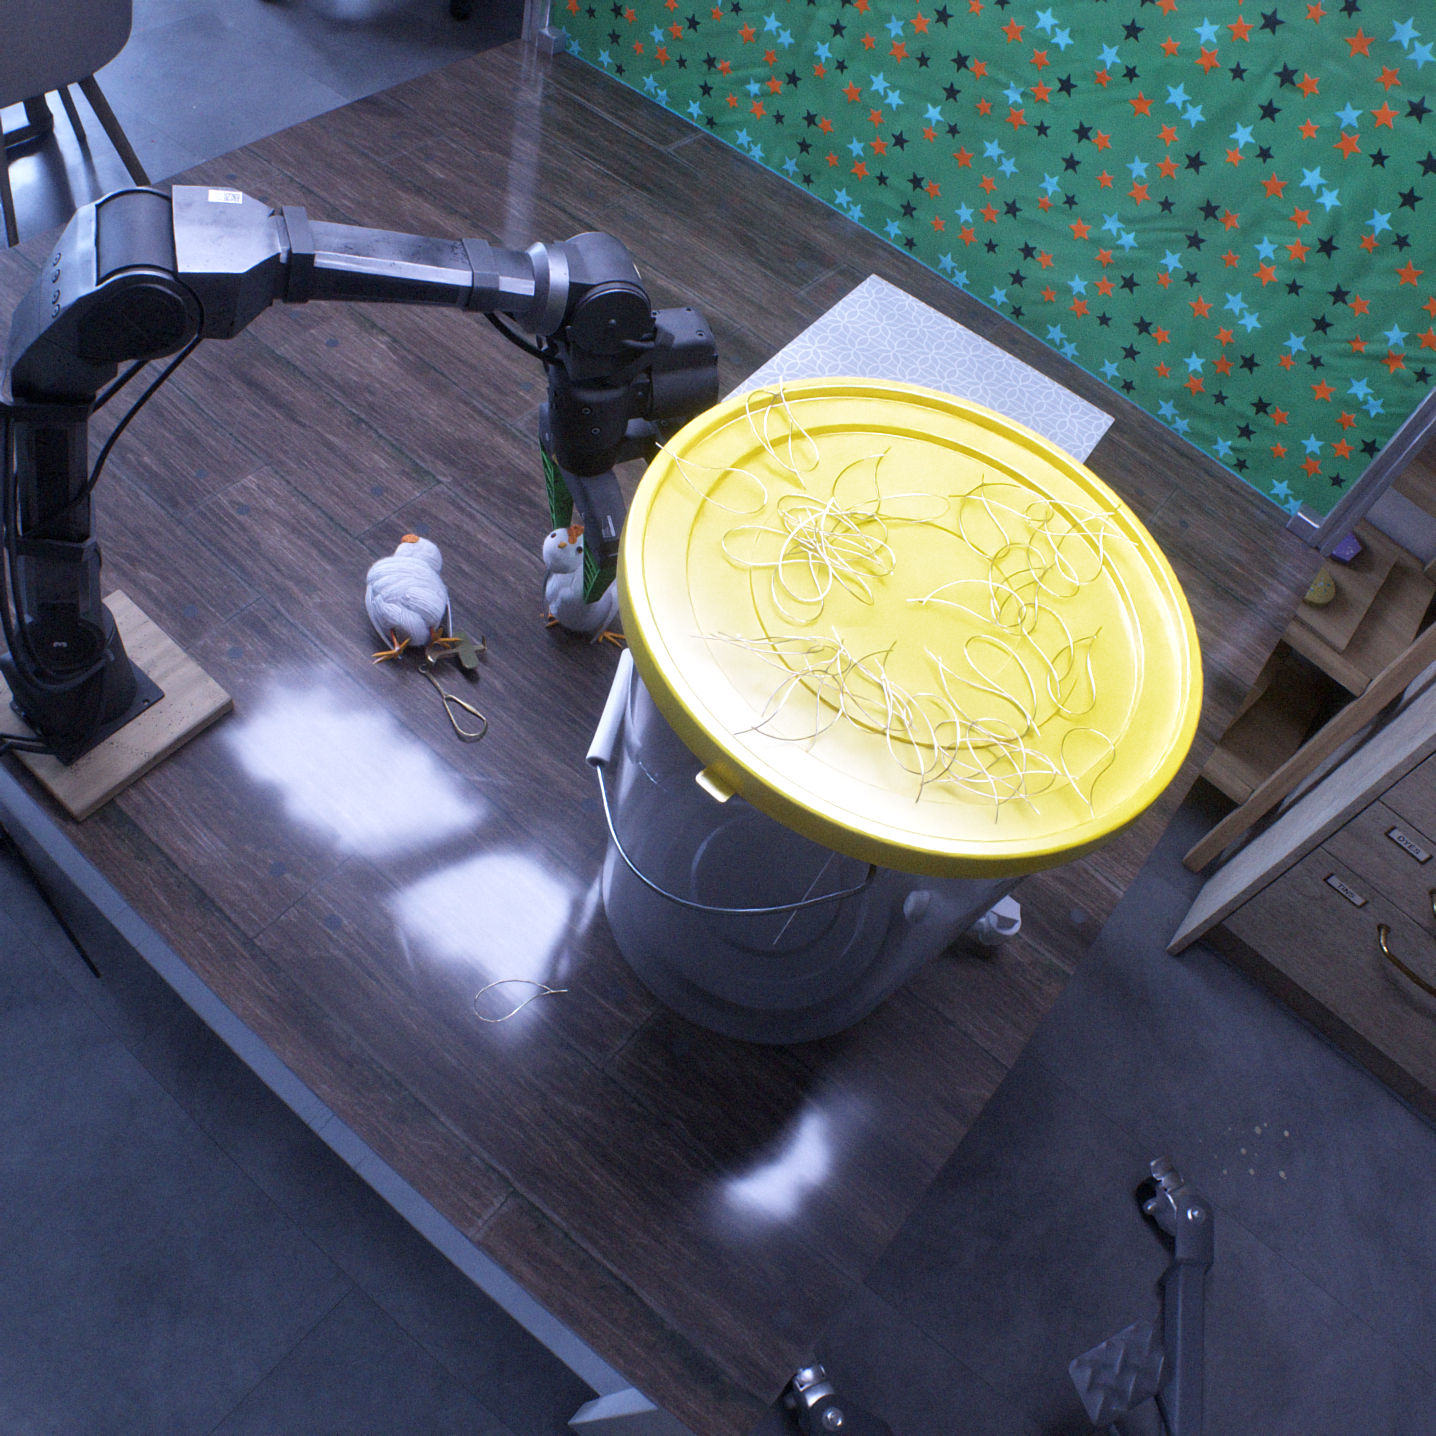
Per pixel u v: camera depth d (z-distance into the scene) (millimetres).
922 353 1350
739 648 596
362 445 1109
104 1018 1619
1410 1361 1716
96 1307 1415
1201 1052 1952
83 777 856
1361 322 1158
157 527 1010
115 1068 1586
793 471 673
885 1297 1637
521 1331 1518
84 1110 1545
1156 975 2017
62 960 1649
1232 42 1069
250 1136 1580
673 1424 821
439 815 920
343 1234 1537
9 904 1674
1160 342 1322
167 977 1451
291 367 1146
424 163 1374
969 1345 1620
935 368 1340
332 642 984
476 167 1389
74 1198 1481
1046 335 1412
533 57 1560
